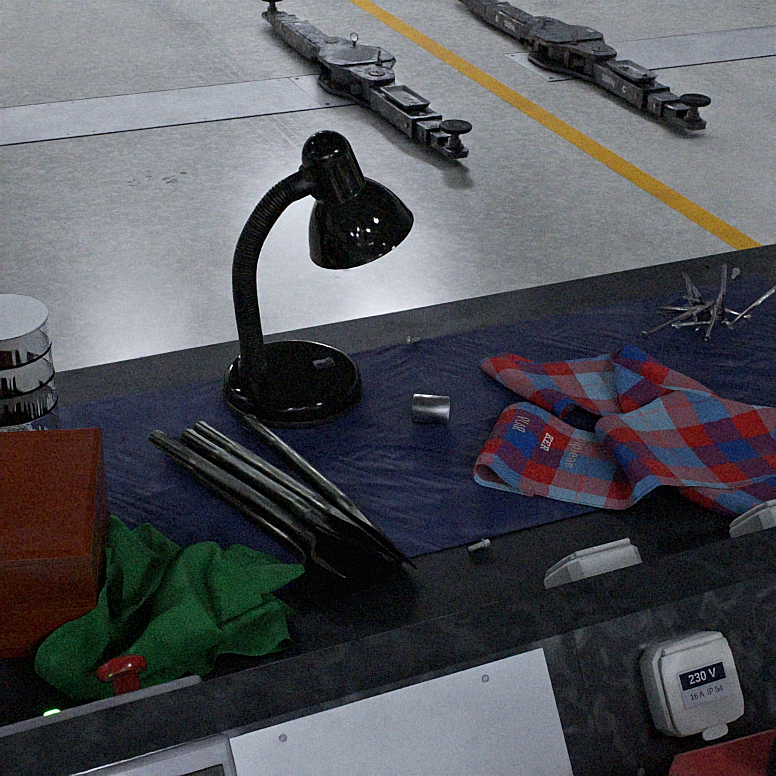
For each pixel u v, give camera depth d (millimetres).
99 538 1264
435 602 1297
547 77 6031
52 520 1203
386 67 5665
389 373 1674
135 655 1089
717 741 1134
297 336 1754
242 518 1404
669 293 1890
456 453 1521
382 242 1500
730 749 982
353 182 1488
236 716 1011
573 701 1096
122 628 1247
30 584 1173
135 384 1637
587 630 1110
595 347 1747
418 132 5211
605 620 1118
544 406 1593
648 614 1132
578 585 1157
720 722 1104
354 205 1492
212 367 1678
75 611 1195
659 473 1440
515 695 1079
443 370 1684
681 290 1899
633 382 1617
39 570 1167
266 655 1226
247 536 1377
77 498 1233
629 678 1116
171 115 5461
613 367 1697
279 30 6415
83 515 1210
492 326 1790
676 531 1407
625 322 1810
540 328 1788
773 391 1661
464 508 1430
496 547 1375
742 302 1872
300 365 1619
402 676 1054
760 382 1680
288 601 1292
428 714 1052
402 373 1675
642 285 1913
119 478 1461
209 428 1515
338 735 1025
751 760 973
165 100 5619
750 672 1156
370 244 1496
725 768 966
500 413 1599
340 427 1562
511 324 1796
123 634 1240
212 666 1204
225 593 1246
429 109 5319
